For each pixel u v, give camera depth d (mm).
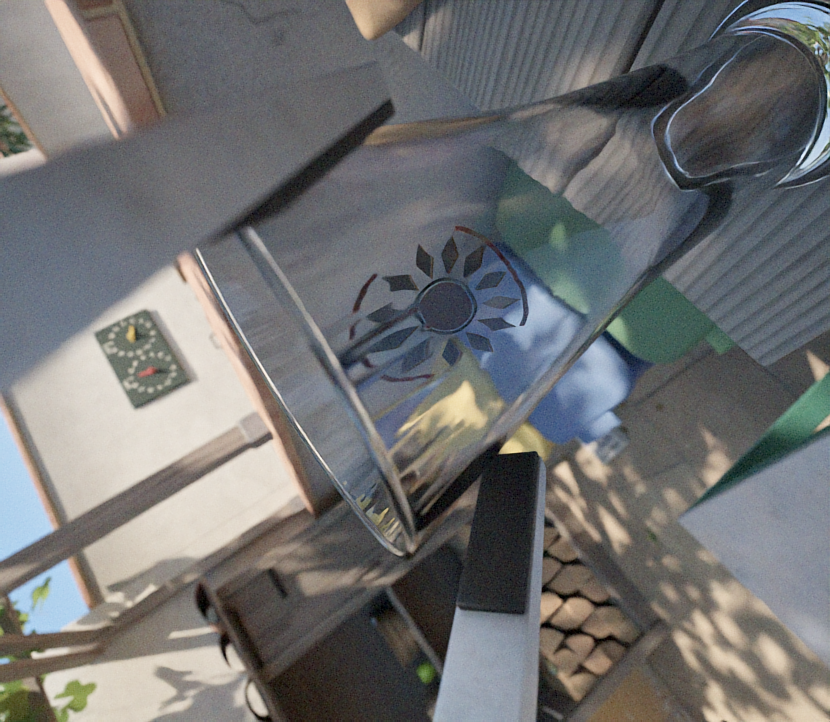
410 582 2479
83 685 2082
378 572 2057
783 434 637
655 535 1831
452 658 73
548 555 2247
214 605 1852
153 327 2968
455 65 272
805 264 179
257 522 2454
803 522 453
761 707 1833
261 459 2695
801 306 188
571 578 2183
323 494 2282
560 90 226
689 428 1411
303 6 499
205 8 447
